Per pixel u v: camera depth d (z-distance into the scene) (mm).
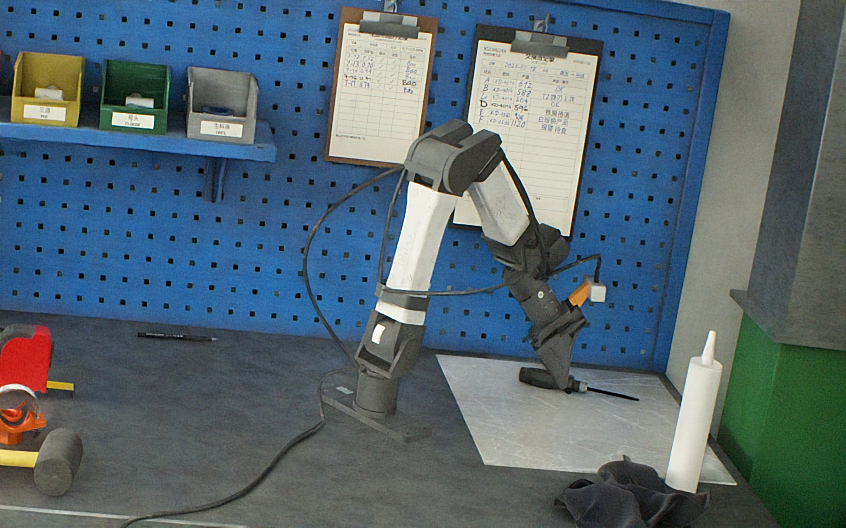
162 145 2455
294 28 2590
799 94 2511
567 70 2616
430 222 2396
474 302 2787
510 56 2602
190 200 2686
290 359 2679
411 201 2410
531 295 2620
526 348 2825
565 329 2633
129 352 2621
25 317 2712
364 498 2226
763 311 2622
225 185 2681
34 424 2240
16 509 2075
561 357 2649
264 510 2155
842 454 2629
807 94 2479
